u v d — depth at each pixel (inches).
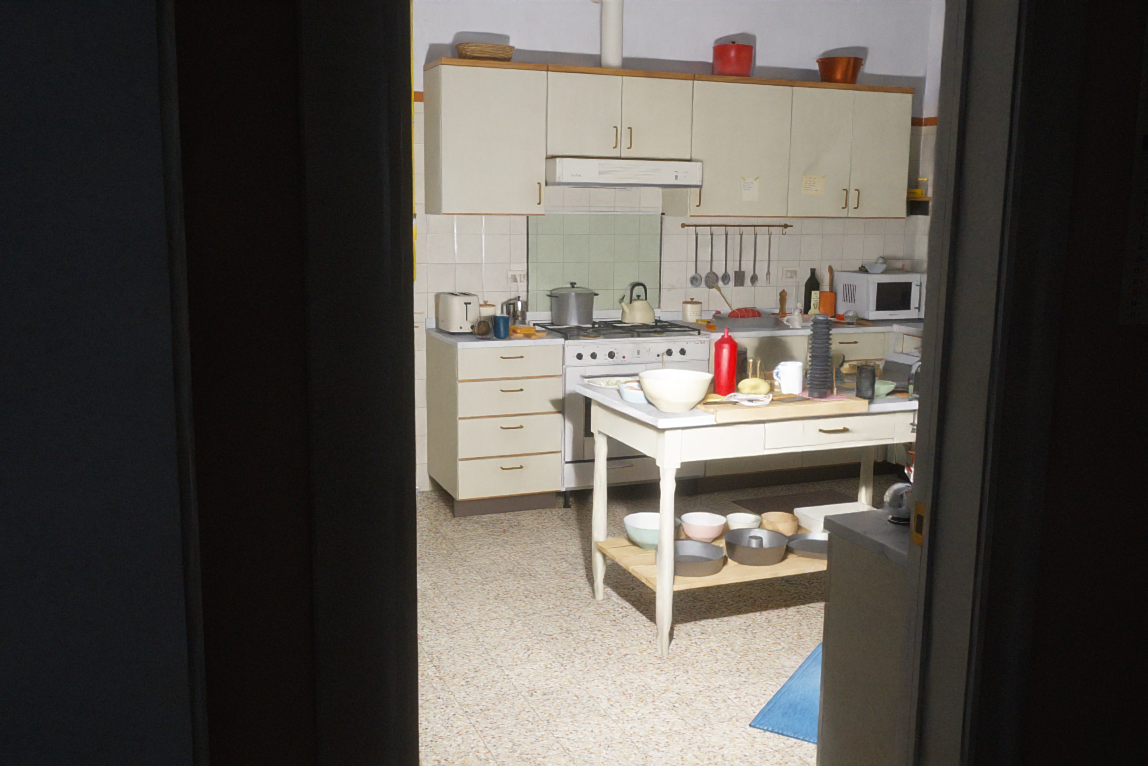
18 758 37.46
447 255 218.92
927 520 68.07
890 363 155.63
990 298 62.73
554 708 129.41
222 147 45.25
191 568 38.89
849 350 231.78
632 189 232.03
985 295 63.08
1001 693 66.88
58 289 35.59
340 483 48.77
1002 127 61.20
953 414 66.08
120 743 38.70
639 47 227.44
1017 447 64.17
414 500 57.76
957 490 66.10
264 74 45.42
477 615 158.07
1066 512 67.24
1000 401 63.14
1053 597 68.00
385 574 50.56
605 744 120.99
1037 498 65.15
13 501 36.10
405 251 55.43
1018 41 60.03
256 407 47.49
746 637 151.42
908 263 262.80
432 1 209.71
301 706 50.46
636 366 212.12
